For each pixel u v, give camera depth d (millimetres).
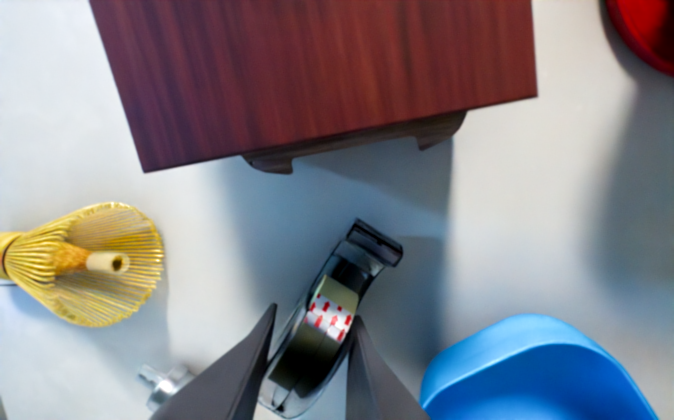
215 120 88
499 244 189
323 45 81
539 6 161
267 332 138
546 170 177
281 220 203
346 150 188
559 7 160
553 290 191
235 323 223
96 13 86
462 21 76
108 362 245
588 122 169
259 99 86
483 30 76
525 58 76
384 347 213
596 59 162
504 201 183
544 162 176
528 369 198
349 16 79
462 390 206
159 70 87
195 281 220
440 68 79
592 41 161
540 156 176
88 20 190
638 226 177
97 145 207
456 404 207
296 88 84
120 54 88
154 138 92
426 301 202
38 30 196
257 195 201
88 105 202
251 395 124
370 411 113
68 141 209
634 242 179
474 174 182
